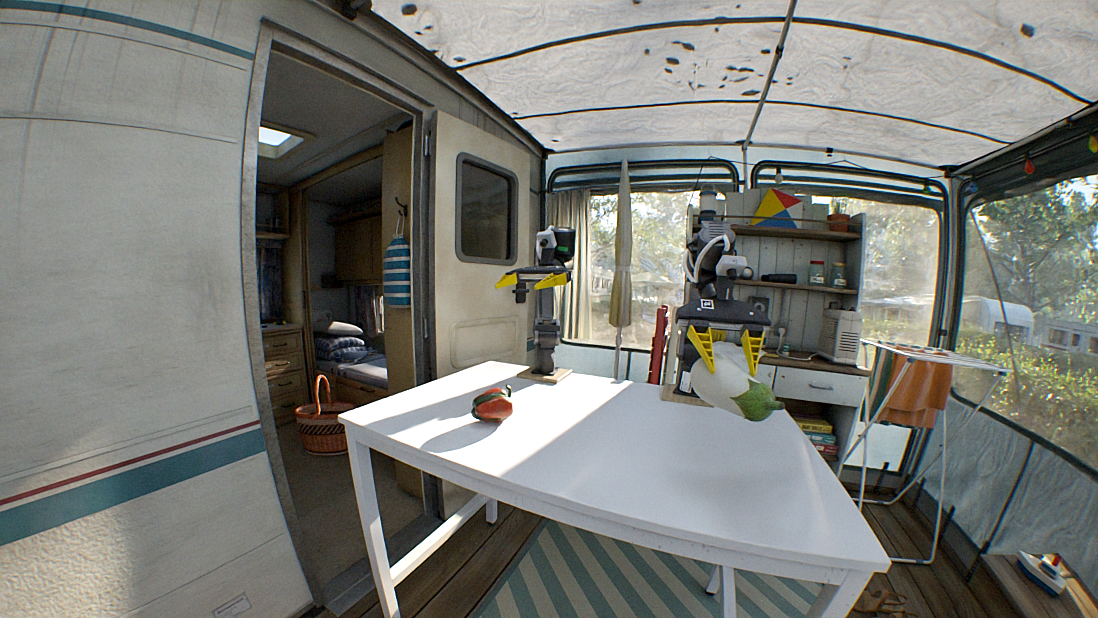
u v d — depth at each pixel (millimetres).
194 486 600
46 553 286
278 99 1070
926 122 614
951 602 499
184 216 537
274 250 2407
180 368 573
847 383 1040
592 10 715
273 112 1163
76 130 299
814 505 366
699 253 472
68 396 367
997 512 488
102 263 407
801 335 1401
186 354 583
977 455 678
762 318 421
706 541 354
